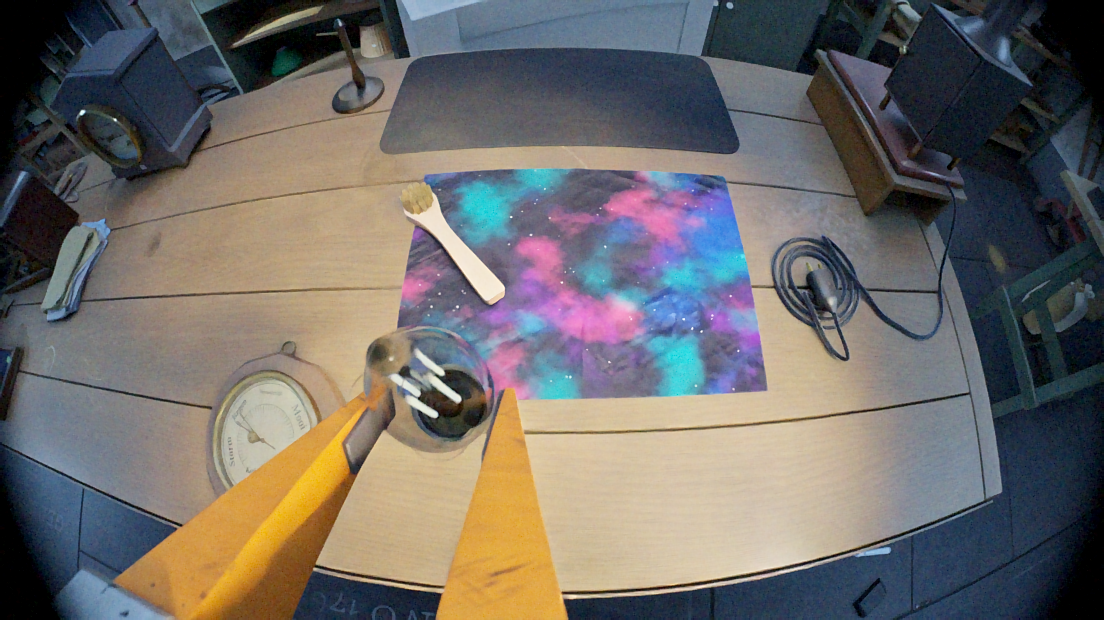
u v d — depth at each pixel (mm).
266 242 486
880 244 486
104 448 362
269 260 475
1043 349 1131
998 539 903
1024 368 952
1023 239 1464
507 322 440
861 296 454
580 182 510
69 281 445
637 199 502
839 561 961
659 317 442
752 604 934
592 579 343
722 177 519
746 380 415
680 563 347
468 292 453
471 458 387
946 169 417
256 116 599
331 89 611
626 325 439
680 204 500
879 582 897
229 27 1360
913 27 359
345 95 574
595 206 497
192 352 424
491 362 423
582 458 388
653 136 544
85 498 942
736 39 1515
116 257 489
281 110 598
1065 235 1481
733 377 416
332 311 446
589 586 340
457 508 368
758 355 425
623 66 610
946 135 354
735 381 415
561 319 441
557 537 359
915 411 394
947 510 342
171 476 359
